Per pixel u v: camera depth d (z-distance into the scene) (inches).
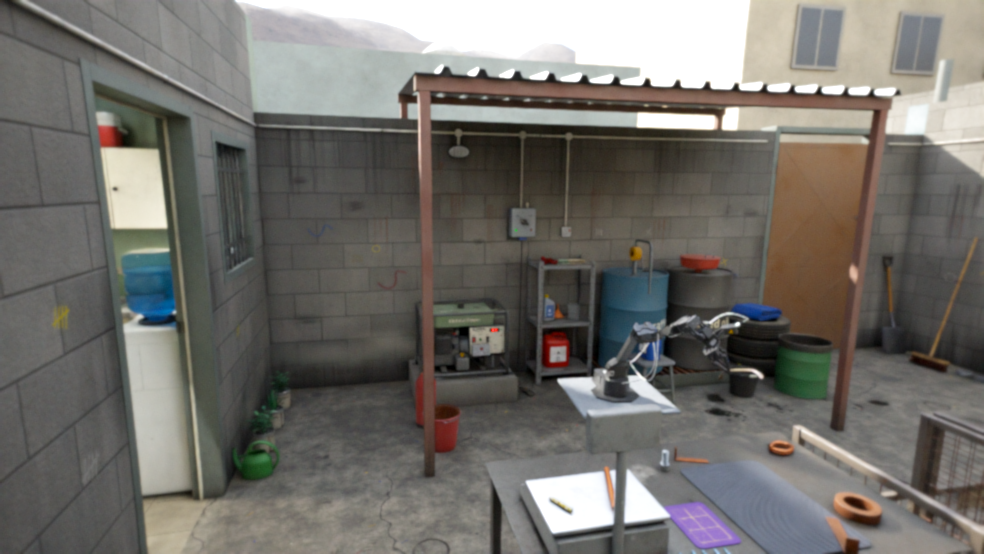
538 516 55.16
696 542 54.77
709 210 201.77
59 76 60.51
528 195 184.37
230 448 123.43
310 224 169.51
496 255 185.56
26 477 52.74
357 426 150.69
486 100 176.09
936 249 214.16
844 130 208.83
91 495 64.15
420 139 110.75
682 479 66.53
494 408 163.40
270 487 120.56
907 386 186.51
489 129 177.22
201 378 111.84
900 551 54.43
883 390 182.44
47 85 58.22
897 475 128.95
